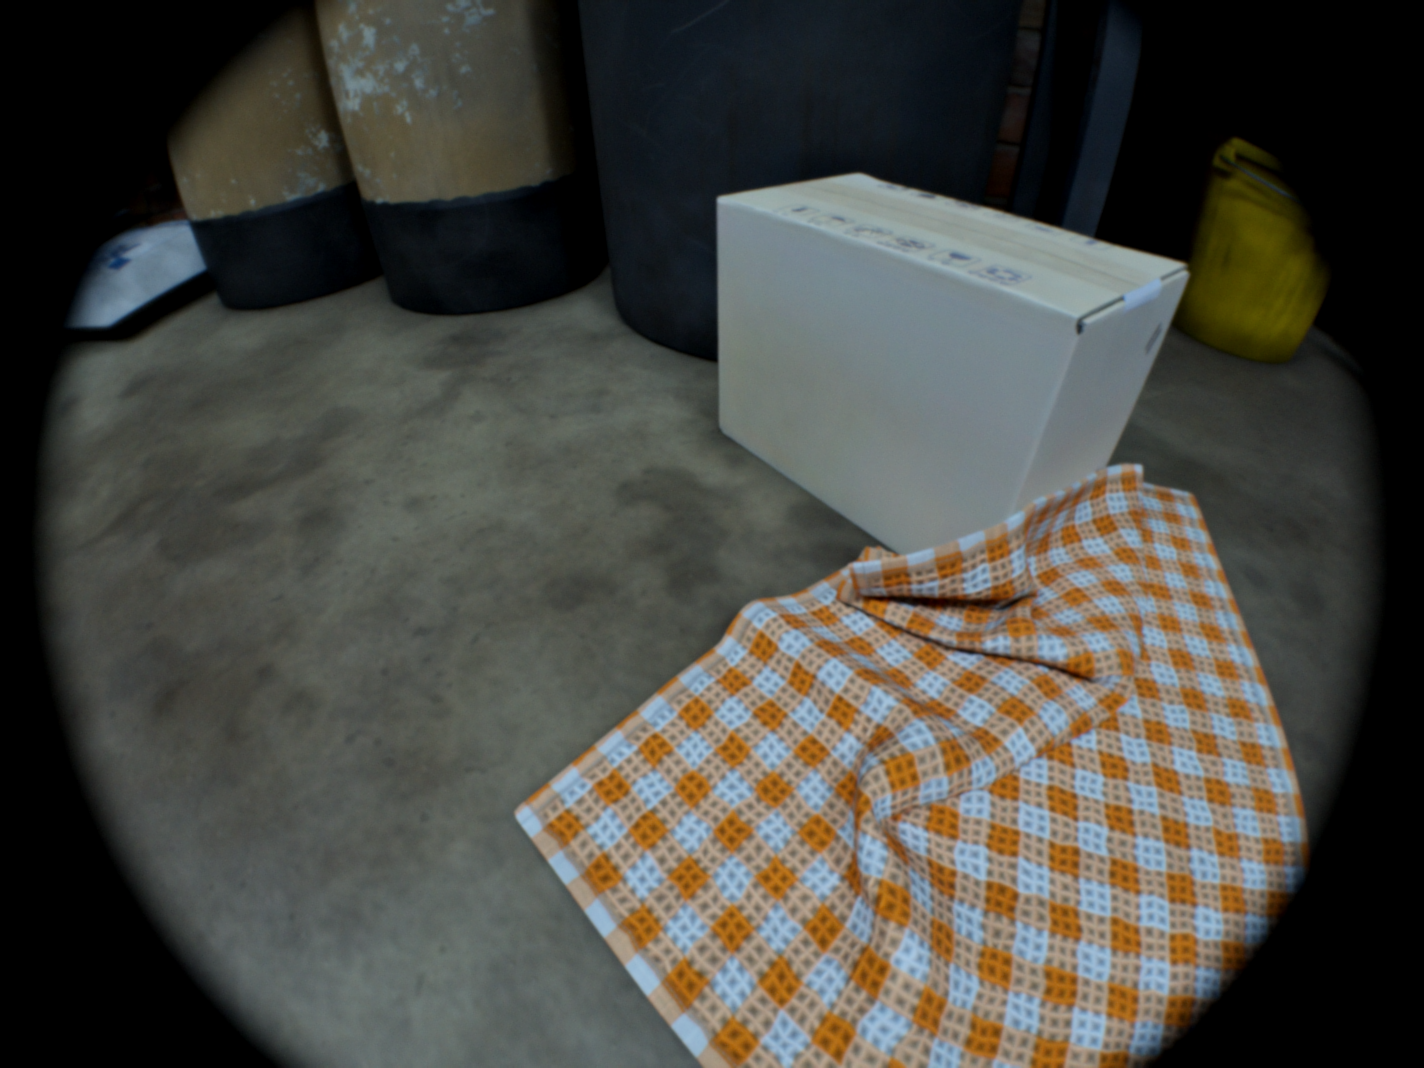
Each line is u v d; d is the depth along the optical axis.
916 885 0.235
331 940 0.233
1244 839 0.248
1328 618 0.348
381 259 0.728
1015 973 0.220
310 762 0.296
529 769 0.296
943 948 0.222
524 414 0.549
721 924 0.239
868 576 0.329
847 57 0.415
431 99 0.569
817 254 0.347
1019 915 0.236
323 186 0.748
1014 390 0.284
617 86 0.494
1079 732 0.290
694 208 0.519
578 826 0.271
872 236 0.325
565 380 0.595
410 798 0.284
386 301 0.786
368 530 0.433
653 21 0.431
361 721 0.315
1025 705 0.295
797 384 0.413
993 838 0.262
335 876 0.254
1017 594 0.335
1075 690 0.308
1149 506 0.432
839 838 0.265
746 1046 0.206
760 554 0.406
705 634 0.357
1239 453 0.490
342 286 0.829
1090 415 0.318
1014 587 0.330
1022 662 0.320
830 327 0.365
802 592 0.376
